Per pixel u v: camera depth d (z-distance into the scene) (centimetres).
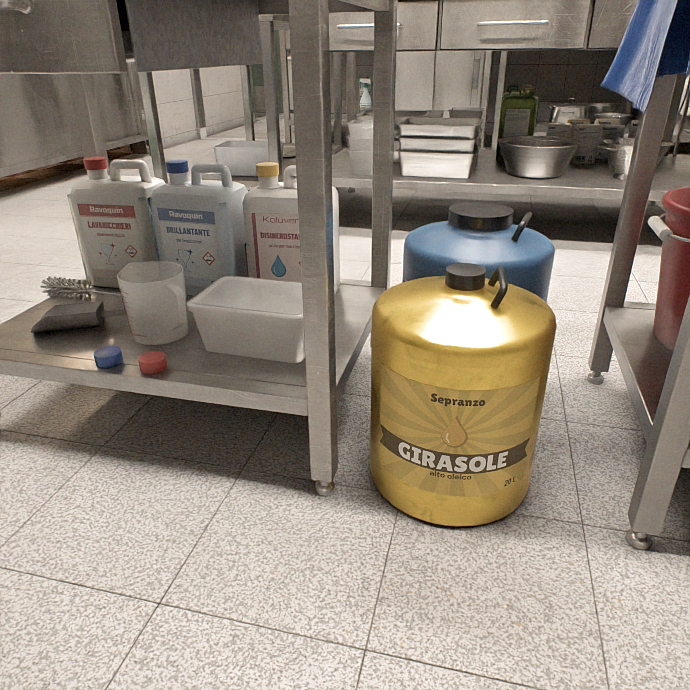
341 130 318.3
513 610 80.5
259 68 691.7
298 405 94.2
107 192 125.9
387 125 119.6
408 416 87.7
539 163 219.8
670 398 77.8
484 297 87.7
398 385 86.9
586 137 247.2
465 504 91.4
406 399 86.7
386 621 79.2
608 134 256.5
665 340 107.0
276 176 121.2
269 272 124.7
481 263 103.8
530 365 82.6
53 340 113.0
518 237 108.2
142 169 127.7
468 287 86.8
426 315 85.4
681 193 107.9
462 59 381.7
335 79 306.0
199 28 94.2
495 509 93.3
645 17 85.3
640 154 110.6
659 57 74.9
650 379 97.4
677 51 79.3
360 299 129.8
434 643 76.2
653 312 121.8
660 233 98.9
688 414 78.1
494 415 84.0
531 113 246.8
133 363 104.3
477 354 79.2
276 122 223.8
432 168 228.3
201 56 95.7
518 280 105.2
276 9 115.6
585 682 71.3
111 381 102.0
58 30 76.1
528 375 83.3
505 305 87.0
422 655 74.7
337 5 112.6
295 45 69.4
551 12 188.8
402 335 83.4
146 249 130.4
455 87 390.2
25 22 76.7
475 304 86.1
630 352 106.1
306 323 86.4
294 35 68.9
